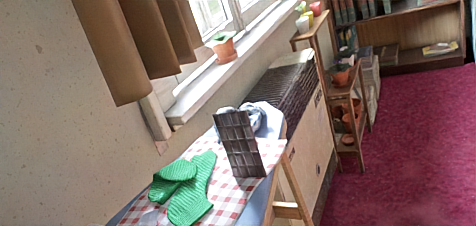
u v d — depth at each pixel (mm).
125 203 848
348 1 2536
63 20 738
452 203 1432
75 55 757
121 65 593
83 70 772
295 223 1198
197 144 770
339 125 1966
